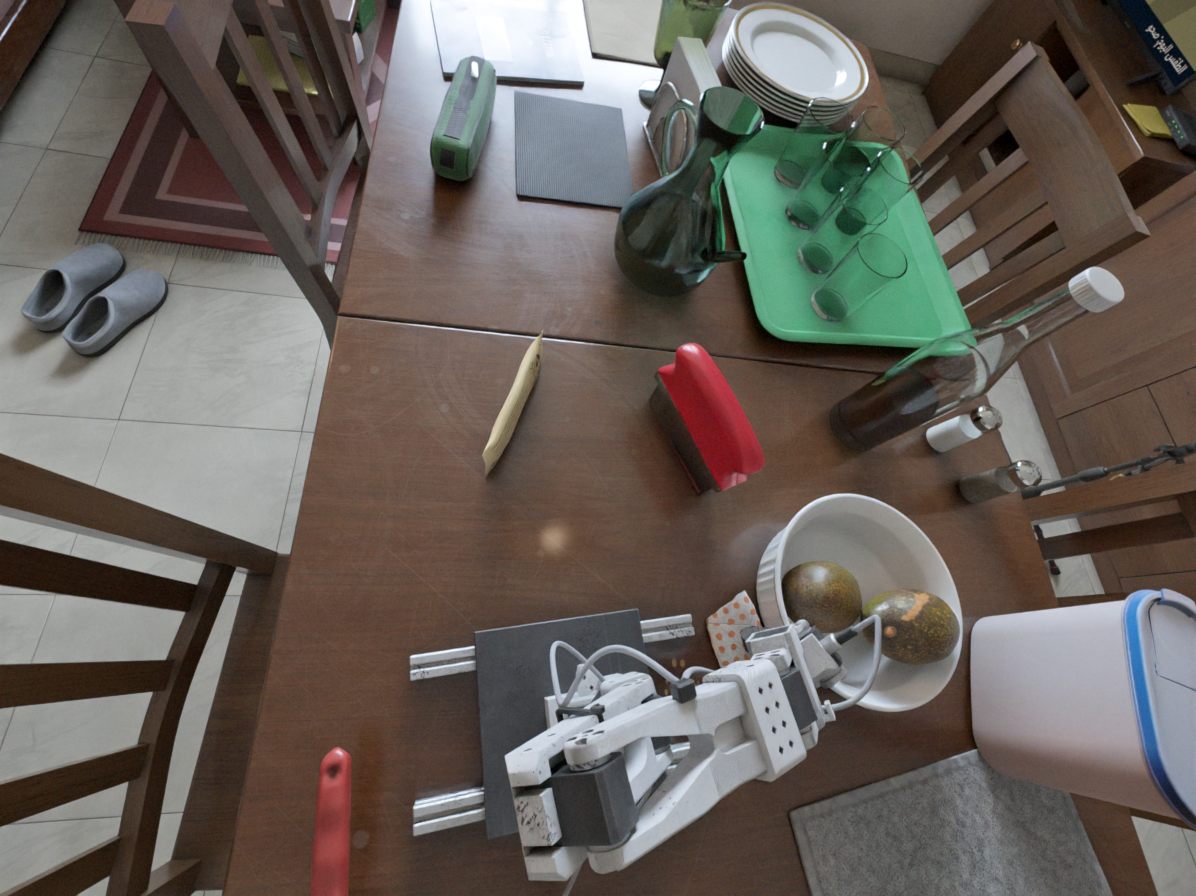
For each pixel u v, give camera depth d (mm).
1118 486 665
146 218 1373
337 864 340
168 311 1300
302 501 488
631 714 256
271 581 725
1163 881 1300
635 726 243
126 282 1244
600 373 610
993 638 556
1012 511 666
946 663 494
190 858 602
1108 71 1742
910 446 670
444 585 487
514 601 495
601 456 571
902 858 479
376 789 418
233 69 1445
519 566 508
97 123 1456
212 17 550
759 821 469
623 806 224
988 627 569
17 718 955
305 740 420
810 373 680
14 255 1269
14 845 894
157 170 1434
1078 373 1681
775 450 623
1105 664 445
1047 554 751
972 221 2175
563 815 227
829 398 671
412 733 438
